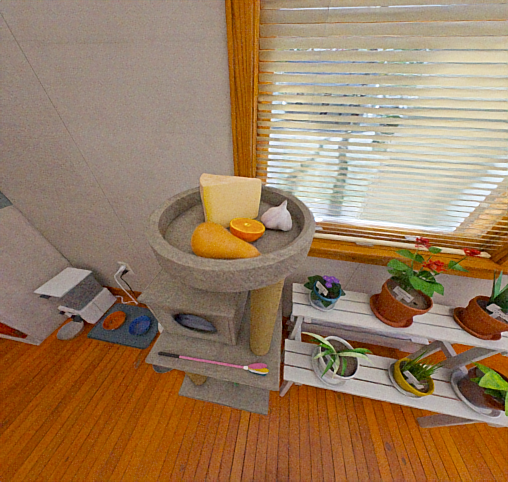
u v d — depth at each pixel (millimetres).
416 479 746
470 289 784
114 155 654
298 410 905
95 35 451
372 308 680
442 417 773
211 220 353
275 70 466
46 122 617
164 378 994
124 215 845
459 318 672
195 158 611
